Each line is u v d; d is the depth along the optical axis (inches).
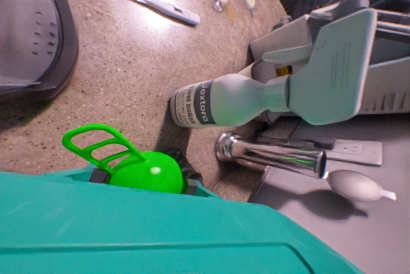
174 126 9.68
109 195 2.47
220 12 11.65
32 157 5.66
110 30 6.98
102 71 6.90
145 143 8.50
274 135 15.47
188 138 10.51
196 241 2.11
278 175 11.57
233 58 13.13
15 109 5.30
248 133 15.73
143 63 8.09
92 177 3.74
